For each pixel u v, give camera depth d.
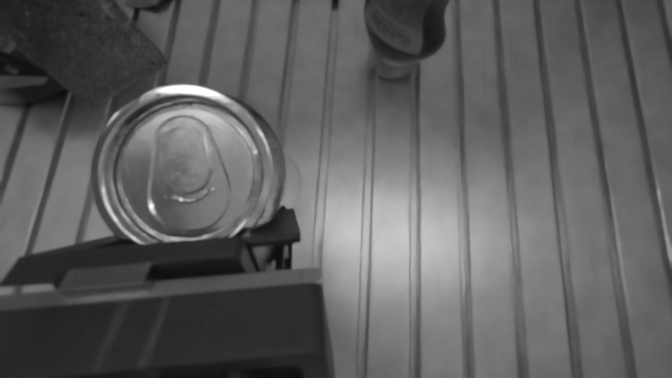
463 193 0.348
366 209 0.349
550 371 0.298
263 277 0.092
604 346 0.302
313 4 0.401
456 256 0.324
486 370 0.299
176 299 0.087
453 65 0.377
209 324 0.082
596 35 0.383
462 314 0.322
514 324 0.309
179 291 0.090
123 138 0.111
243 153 0.114
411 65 0.350
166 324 0.082
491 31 0.387
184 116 0.113
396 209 0.337
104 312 0.086
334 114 0.364
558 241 0.338
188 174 0.112
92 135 0.363
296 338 0.078
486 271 0.320
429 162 0.348
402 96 0.368
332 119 0.363
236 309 0.084
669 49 0.383
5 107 0.373
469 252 0.325
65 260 0.093
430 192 0.340
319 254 0.339
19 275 0.096
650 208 0.332
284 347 0.077
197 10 0.402
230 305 0.085
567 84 0.368
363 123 0.361
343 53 0.383
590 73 0.374
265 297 0.087
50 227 0.338
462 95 0.369
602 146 0.351
